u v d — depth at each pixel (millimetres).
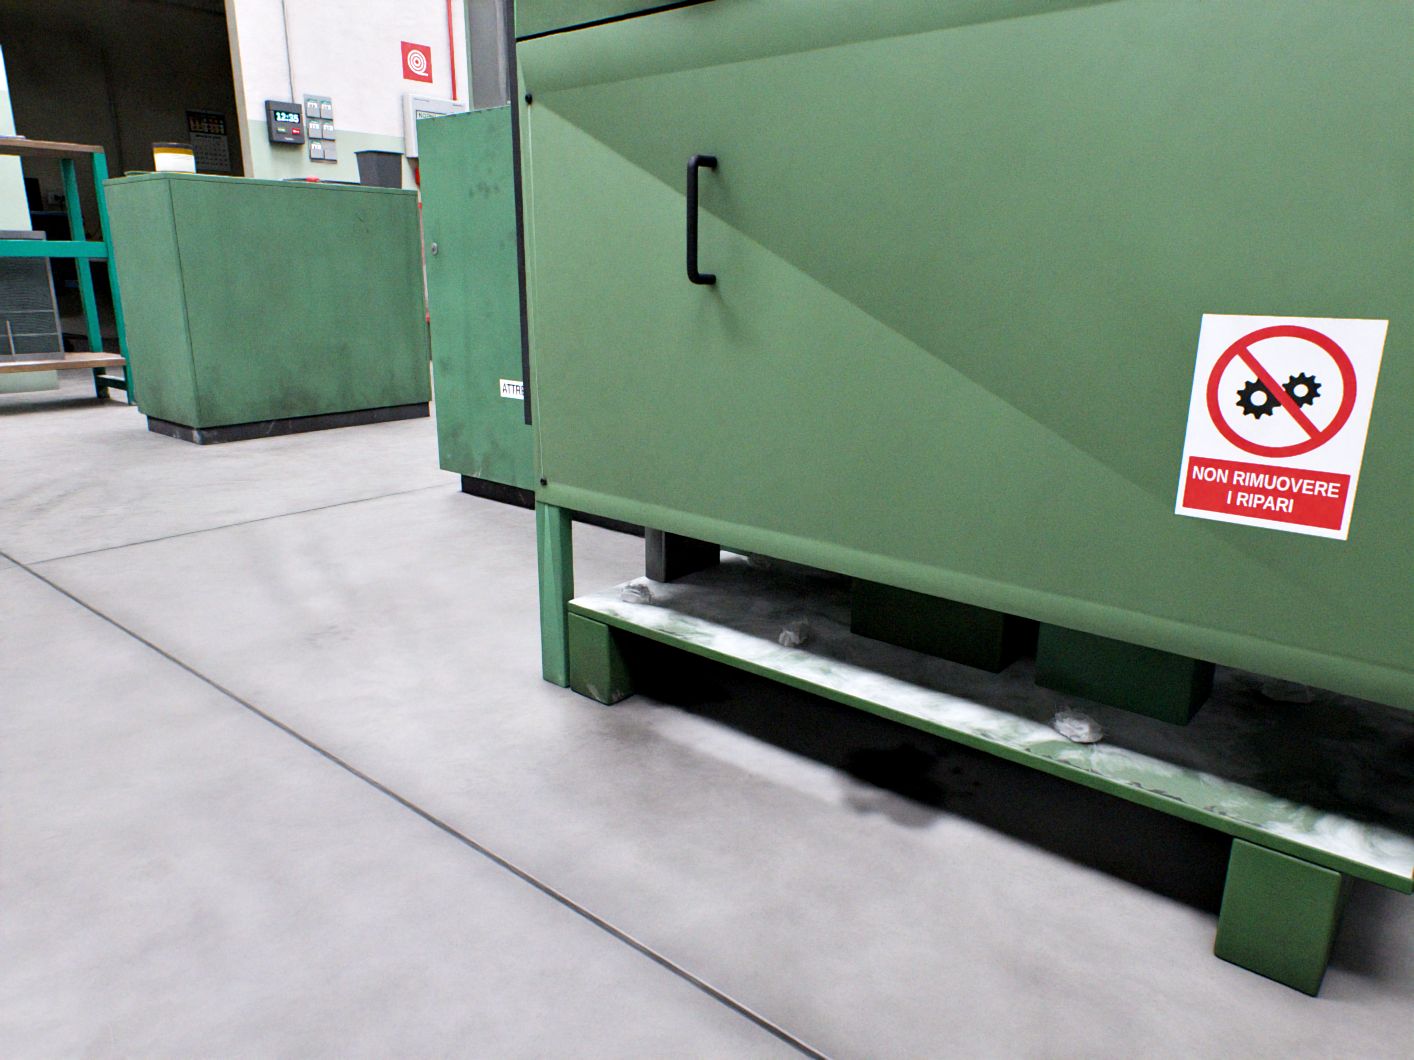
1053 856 995
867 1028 768
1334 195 683
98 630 1586
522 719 1286
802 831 1036
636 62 1065
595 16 1092
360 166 3562
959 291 877
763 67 962
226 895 924
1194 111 728
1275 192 705
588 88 1118
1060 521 859
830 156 934
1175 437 783
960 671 1113
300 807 1074
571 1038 756
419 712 1304
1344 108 669
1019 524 884
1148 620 826
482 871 963
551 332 1243
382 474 2776
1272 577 758
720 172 1021
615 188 1122
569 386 1242
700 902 919
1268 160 704
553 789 1115
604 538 2142
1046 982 819
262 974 822
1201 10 712
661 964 837
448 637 1567
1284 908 804
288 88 5124
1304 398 719
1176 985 817
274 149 5125
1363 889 945
